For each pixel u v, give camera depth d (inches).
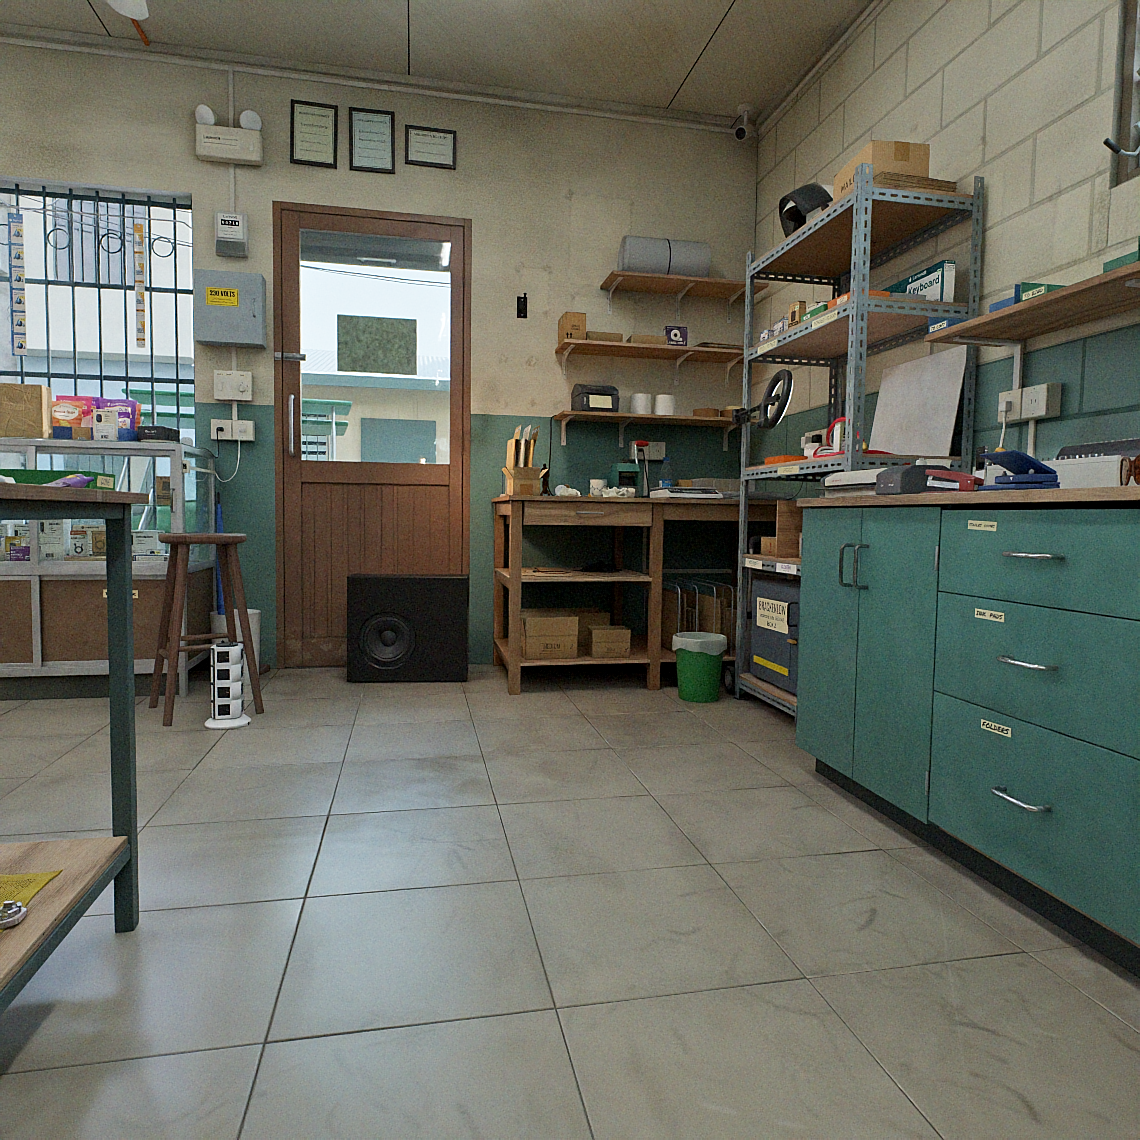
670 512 124.86
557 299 144.84
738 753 92.76
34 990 45.21
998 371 88.81
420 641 128.58
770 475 109.32
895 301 88.95
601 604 150.34
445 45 127.49
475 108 139.62
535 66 133.08
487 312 142.34
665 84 138.03
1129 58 73.45
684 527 152.86
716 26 121.55
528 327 144.06
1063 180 79.95
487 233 141.44
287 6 118.23
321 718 105.81
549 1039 41.62
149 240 132.84
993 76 89.65
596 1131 35.45
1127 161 73.64
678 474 151.91
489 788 79.64
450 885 58.77
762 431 148.78
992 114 89.79
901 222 97.76
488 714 109.20
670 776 84.23
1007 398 85.07
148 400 209.12
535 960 48.97
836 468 92.29
